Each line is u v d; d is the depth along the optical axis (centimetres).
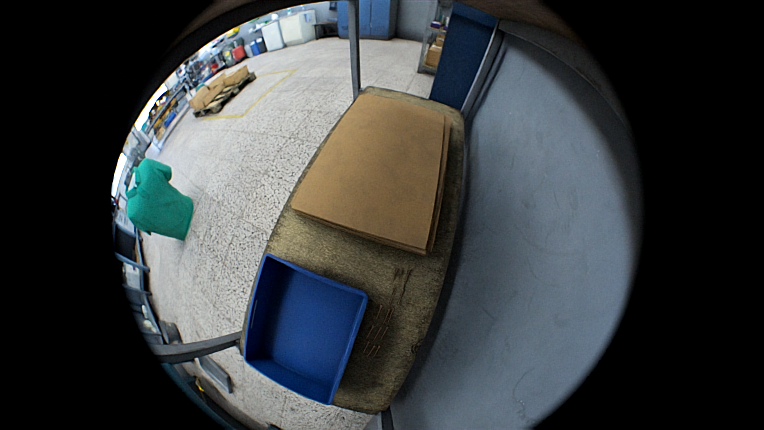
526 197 27.0
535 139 24.7
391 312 41.7
